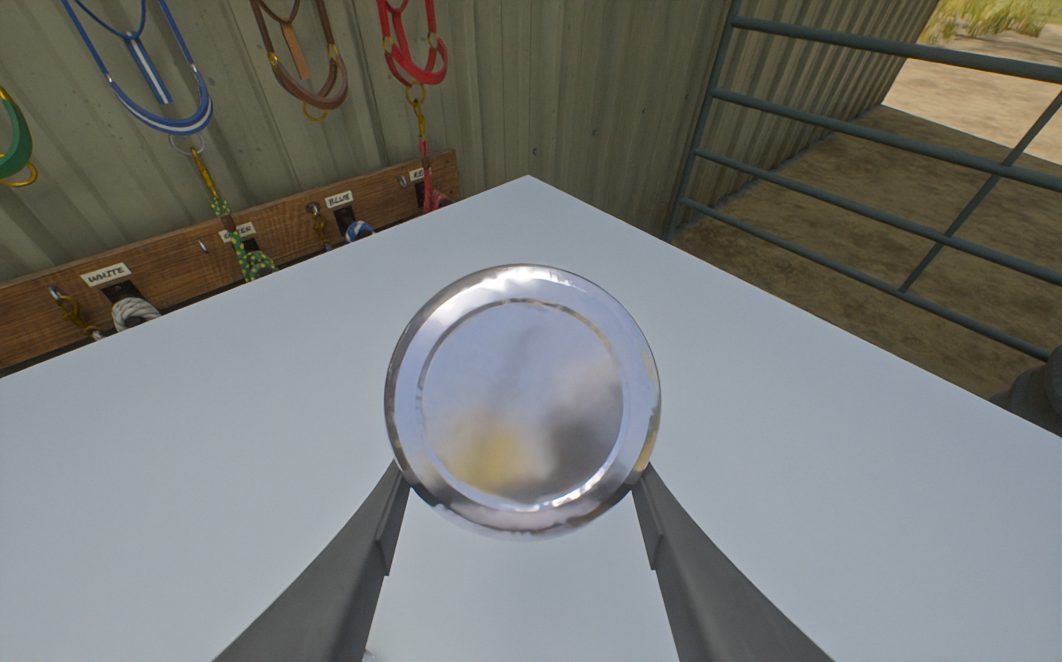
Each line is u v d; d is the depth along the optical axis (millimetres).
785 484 491
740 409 565
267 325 654
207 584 403
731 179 2696
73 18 527
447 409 125
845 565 430
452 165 1121
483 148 1228
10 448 497
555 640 379
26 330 709
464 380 125
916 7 3449
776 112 1652
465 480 125
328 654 86
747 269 2214
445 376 125
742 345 651
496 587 407
